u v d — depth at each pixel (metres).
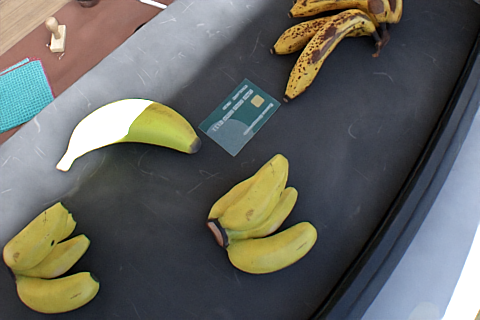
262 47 0.535
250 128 0.461
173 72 0.508
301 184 0.417
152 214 0.393
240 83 0.500
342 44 0.540
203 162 0.433
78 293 0.303
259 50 0.532
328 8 0.535
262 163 0.433
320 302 0.331
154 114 0.423
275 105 0.480
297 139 0.452
